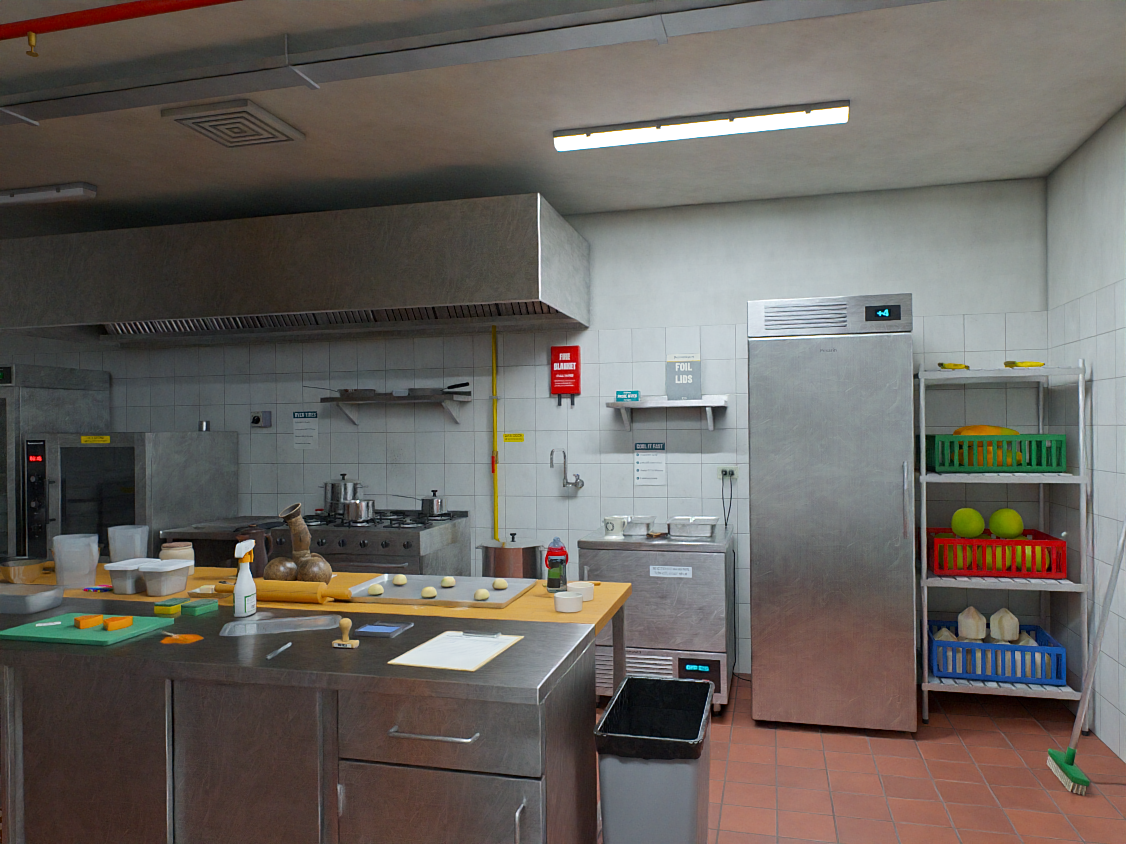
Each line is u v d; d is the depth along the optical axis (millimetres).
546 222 3888
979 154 3836
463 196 4432
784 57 2805
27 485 4768
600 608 2499
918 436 4173
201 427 5218
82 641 2132
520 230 3785
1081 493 3620
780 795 3068
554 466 4871
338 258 4024
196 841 2018
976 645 3783
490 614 2435
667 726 2486
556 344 4865
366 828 1868
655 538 3994
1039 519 4181
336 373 5237
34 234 5167
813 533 3680
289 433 5325
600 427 4799
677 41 2680
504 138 3555
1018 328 4235
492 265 3820
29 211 4634
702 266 4645
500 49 2511
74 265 4428
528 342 4909
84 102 2878
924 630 3785
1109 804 2966
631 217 4747
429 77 2932
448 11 2472
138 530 4575
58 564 3248
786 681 3713
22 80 2920
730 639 4122
